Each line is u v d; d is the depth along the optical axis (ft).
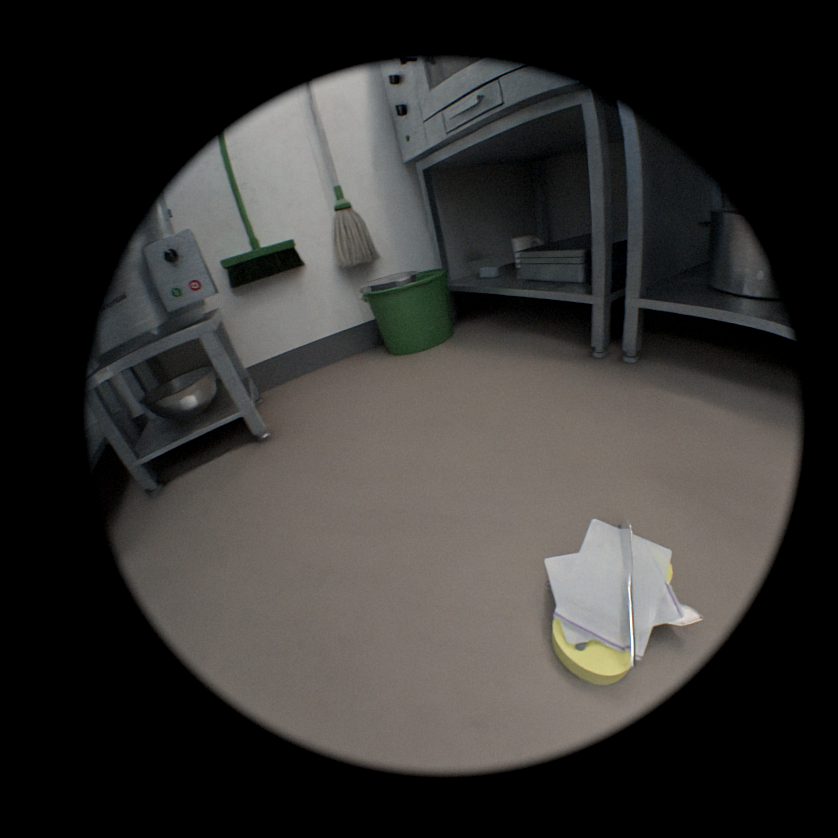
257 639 1.330
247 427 3.315
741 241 1.936
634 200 2.138
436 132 3.110
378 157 3.843
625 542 1.154
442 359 3.803
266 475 2.471
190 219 3.016
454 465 2.127
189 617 1.457
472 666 1.115
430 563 1.542
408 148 3.616
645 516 1.497
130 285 1.970
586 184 4.543
